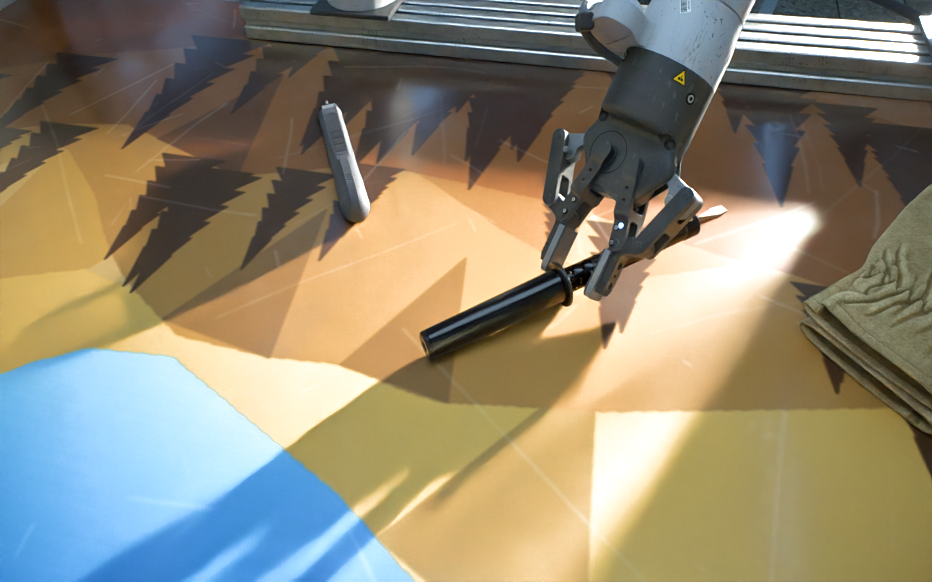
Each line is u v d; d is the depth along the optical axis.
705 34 0.523
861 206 0.664
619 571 0.435
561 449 0.495
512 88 0.832
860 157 0.716
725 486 0.472
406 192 0.702
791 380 0.529
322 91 0.842
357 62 0.887
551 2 0.890
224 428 0.517
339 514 0.467
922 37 0.795
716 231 0.647
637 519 0.458
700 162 0.720
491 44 0.870
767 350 0.550
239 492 0.481
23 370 0.561
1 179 0.741
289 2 0.920
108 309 0.605
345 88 0.845
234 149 0.764
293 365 0.556
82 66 0.905
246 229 0.671
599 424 0.508
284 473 0.490
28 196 0.719
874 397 0.516
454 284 0.611
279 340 0.574
